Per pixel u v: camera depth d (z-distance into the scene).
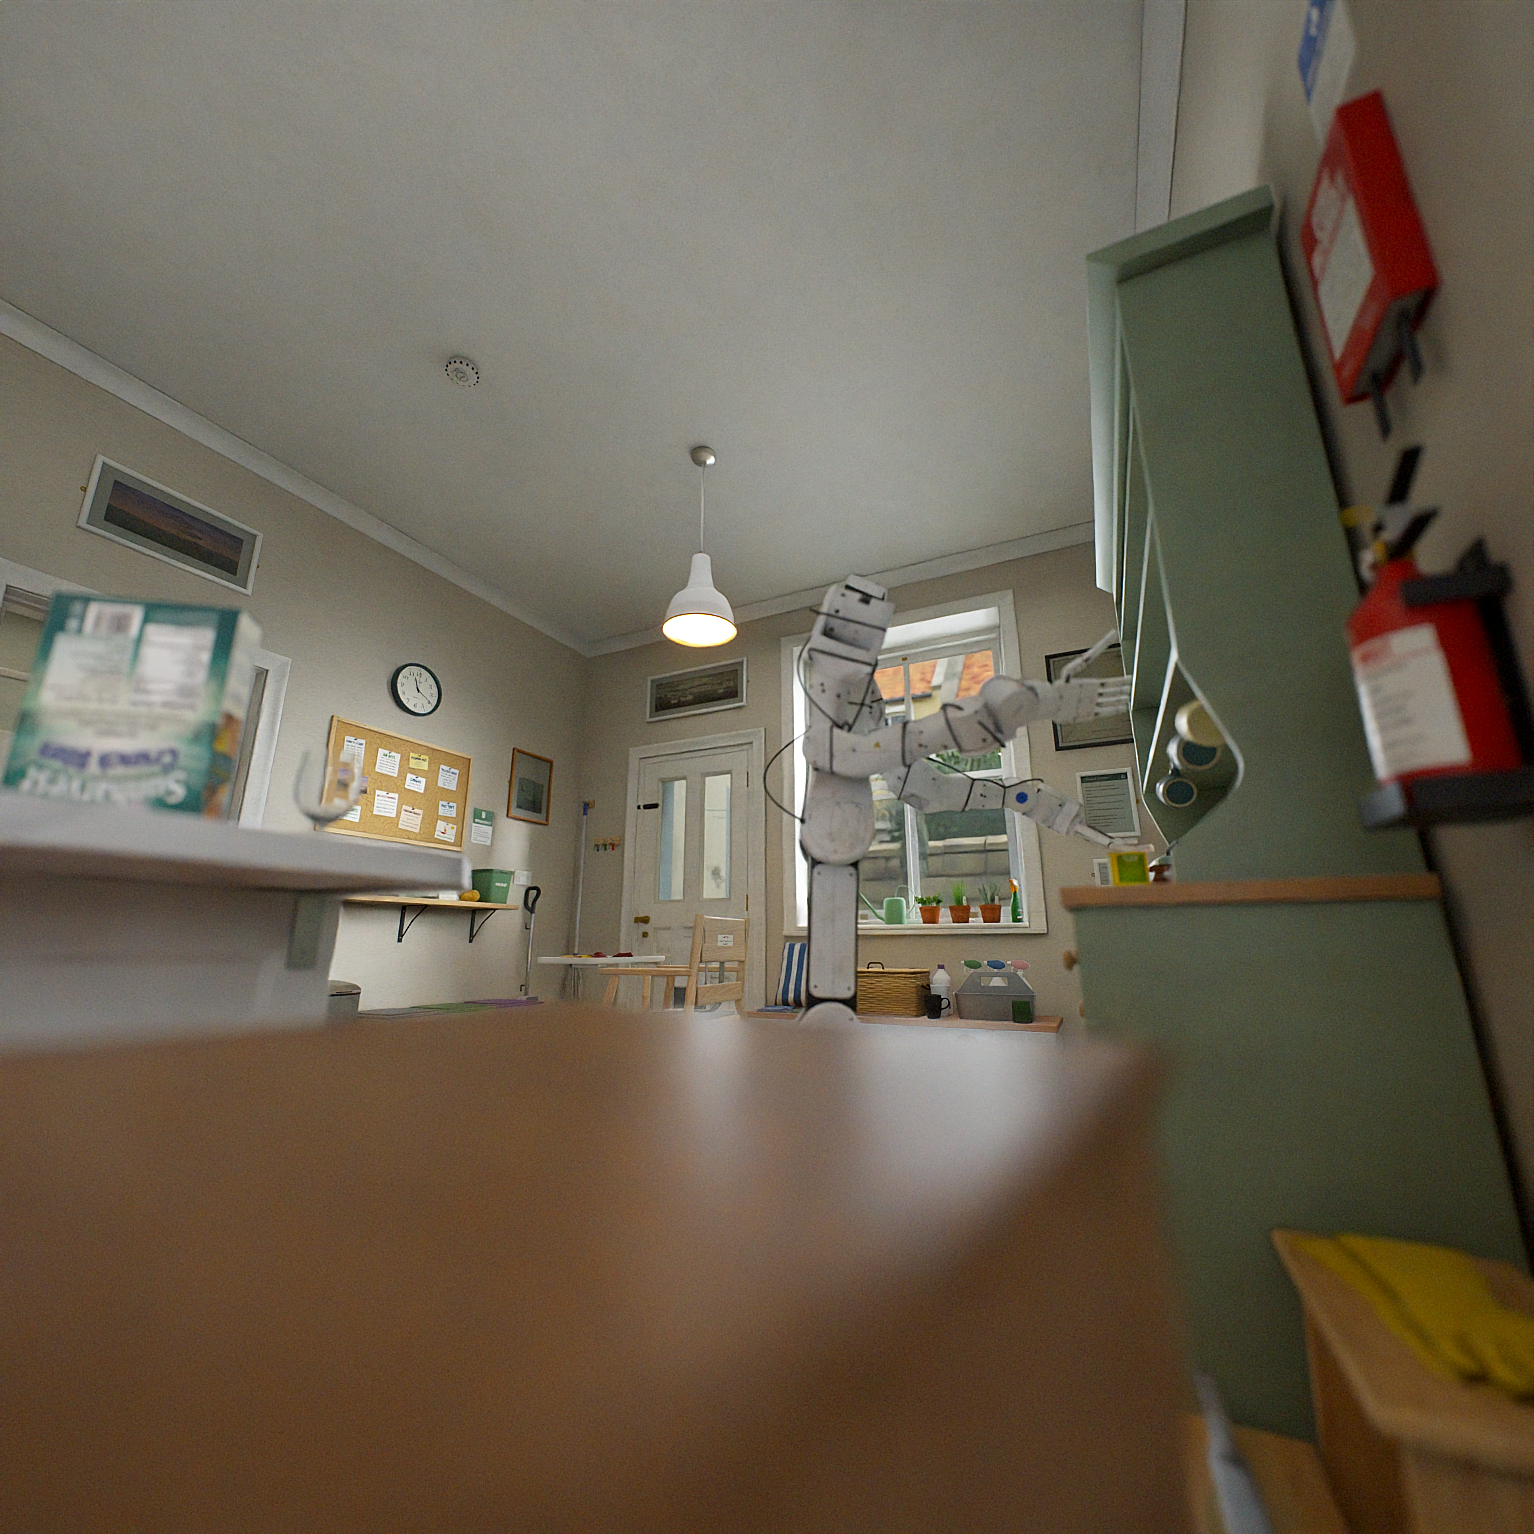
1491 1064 0.850
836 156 1.987
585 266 2.307
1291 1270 0.756
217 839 0.656
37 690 0.796
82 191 2.075
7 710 4.320
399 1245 0.087
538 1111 0.157
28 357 2.524
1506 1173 0.846
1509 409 0.670
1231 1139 0.918
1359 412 0.989
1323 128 0.986
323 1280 0.078
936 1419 0.101
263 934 0.952
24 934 0.742
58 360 2.593
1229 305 1.183
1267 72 1.174
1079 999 3.289
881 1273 0.080
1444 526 0.808
